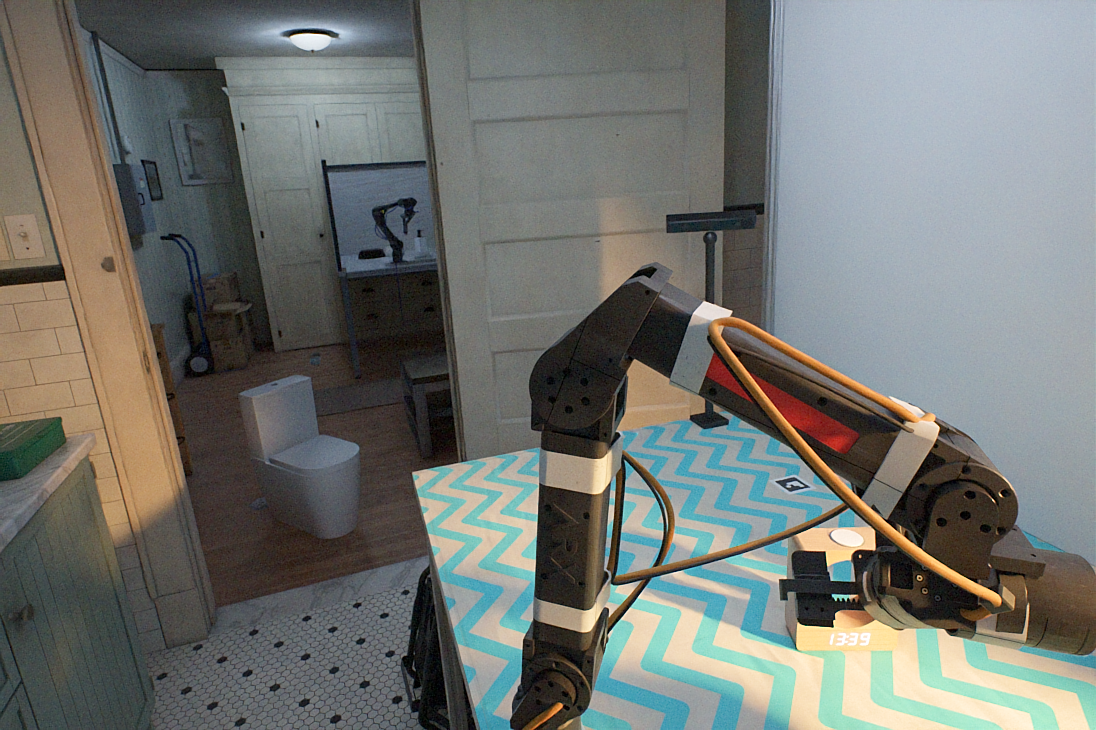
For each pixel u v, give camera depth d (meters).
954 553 0.383
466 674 0.692
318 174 5.450
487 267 1.986
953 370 0.957
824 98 1.128
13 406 1.726
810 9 1.130
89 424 1.798
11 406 1.724
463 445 2.220
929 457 0.386
